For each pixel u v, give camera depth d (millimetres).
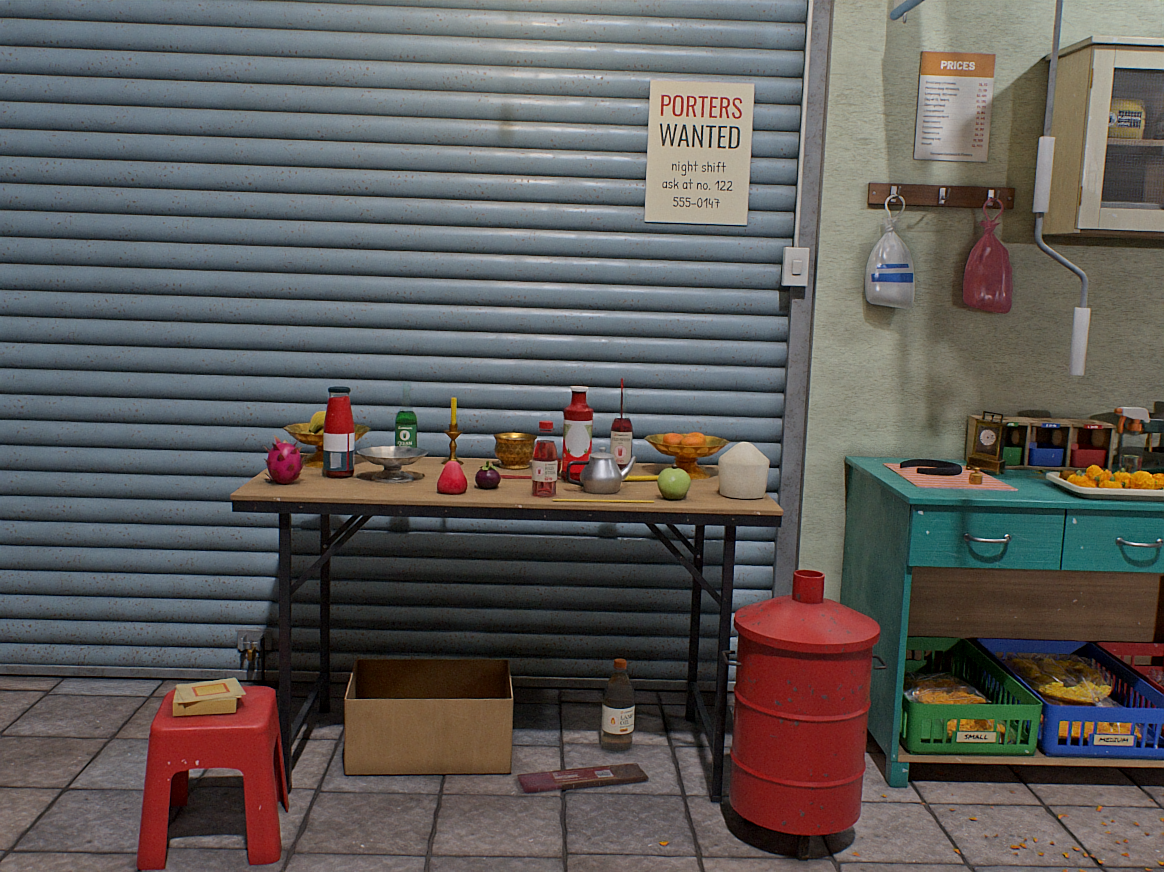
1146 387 3430
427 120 3339
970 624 3508
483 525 3507
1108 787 3015
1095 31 3278
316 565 2764
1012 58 3283
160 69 3292
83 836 2580
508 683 3140
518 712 3377
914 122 3301
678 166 3365
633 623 3563
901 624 2903
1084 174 3063
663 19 3318
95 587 3501
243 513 3481
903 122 3300
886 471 3183
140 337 3398
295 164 3348
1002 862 2609
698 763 3073
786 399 3447
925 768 3091
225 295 3397
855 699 2535
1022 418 3364
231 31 3284
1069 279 3378
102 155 3325
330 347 3419
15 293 3376
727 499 2819
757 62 3332
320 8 3281
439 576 3528
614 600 3551
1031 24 3271
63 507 3464
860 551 3288
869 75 3279
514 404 3459
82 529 3477
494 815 2747
